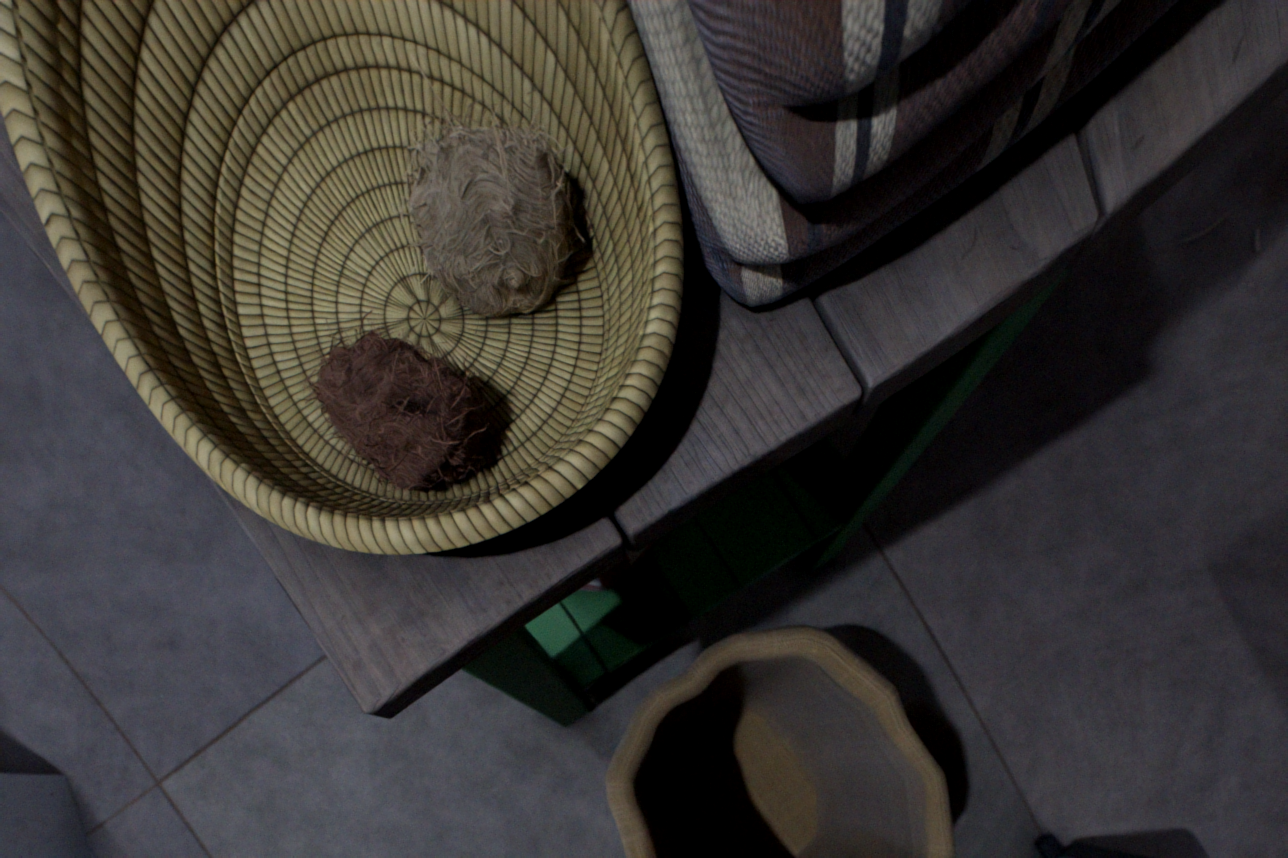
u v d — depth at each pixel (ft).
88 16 0.819
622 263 0.895
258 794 3.388
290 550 1.012
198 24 0.860
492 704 3.357
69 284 0.961
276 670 3.303
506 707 3.361
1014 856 3.517
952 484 3.250
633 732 2.019
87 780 3.357
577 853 3.465
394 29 0.890
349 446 0.969
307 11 0.880
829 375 0.994
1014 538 3.291
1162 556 3.317
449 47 0.891
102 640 3.261
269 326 0.945
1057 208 0.972
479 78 0.900
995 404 3.201
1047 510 3.275
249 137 0.912
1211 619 3.366
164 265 0.878
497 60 0.882
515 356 0.957
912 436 1.906
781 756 3.392
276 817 3.406
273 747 3.358
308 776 3.382
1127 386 3.204
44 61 0.801
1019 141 0.961
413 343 0.952
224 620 3.262
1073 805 3.484
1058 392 3.200
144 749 3.339
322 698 3.331
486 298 0.902
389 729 3.361
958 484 3.250
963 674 3.381
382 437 0.861
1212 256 3.146
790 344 0.987
